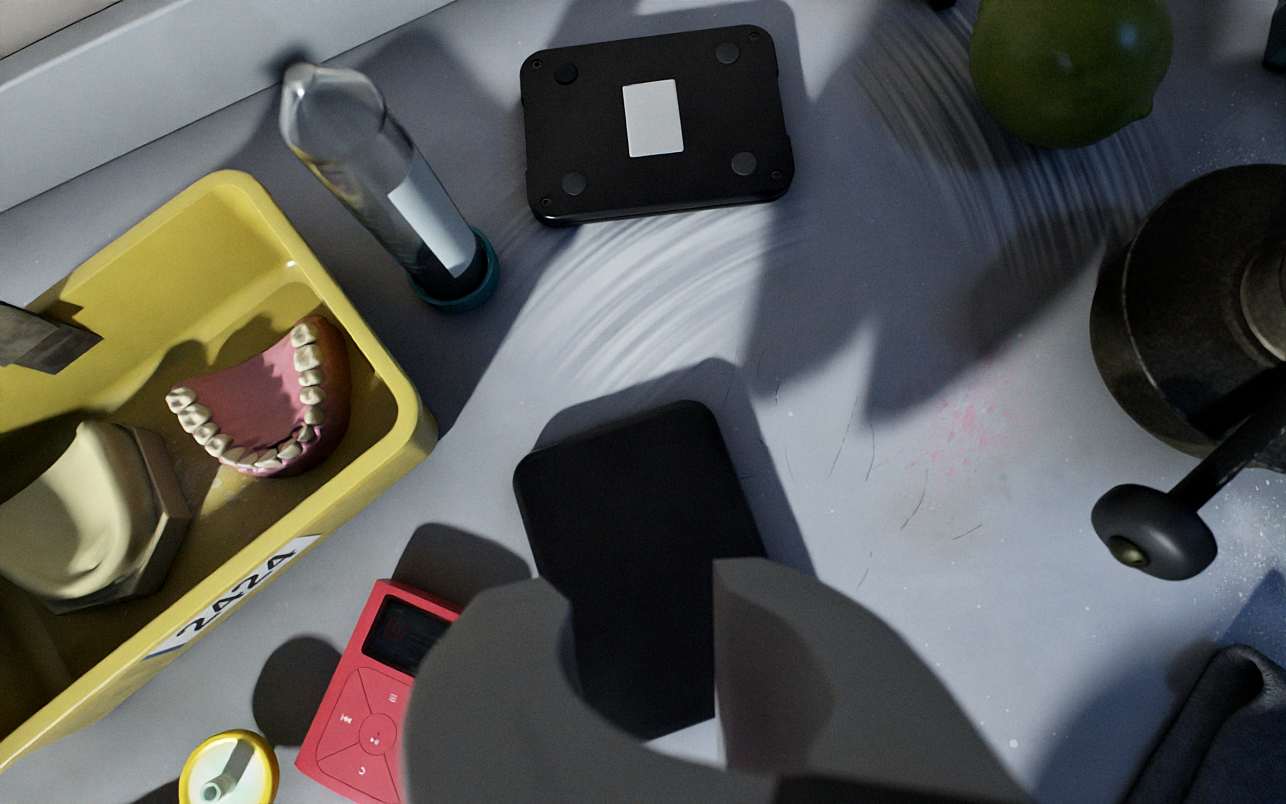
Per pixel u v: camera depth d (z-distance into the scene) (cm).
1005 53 22.7
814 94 27.3
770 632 11.7
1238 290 20.0
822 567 23.3
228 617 24.2
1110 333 22.1
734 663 13.2
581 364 25.4
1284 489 23.0
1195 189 21.4
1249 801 20.4
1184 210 21.2
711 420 23.5
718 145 25.7
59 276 27.6
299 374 24.1
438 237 21.1
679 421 23.5
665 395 25.0
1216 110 26.1
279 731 23.2
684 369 25.1
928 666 9.5
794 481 24.0
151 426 25.5
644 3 28.7
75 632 24.0
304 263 21.3
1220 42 26.7
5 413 23.4
